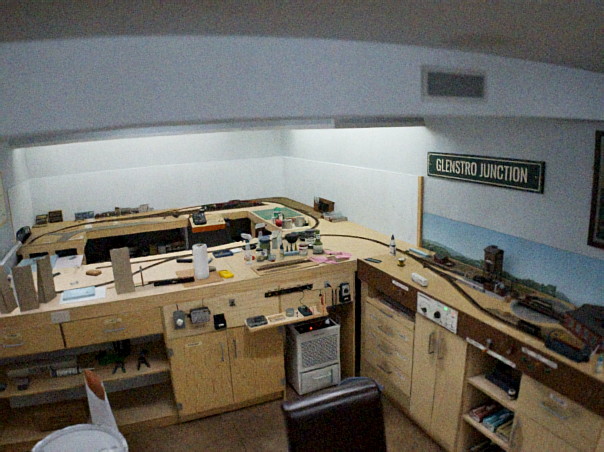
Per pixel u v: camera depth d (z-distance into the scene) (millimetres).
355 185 4293
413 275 2700
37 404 2869
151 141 5403
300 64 1141
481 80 1411
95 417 2364
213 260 3331
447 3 795
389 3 807
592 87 1691
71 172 5066
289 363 3308
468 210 2922
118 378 2653
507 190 2577
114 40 944
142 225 4719
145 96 999
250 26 975
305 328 3173
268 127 4159
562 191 2203
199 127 4812
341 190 4577
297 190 5702
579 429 1565
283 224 4243
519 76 1483
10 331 2307
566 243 2212
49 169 4949
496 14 861
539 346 1802
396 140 3605
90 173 5145
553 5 750
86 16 752
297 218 4363
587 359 1617
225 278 2920
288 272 3008
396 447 2611
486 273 2774
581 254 2126
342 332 3509
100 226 4690
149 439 2738
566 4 733
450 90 1365
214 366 2892
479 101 1412
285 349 3980
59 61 903
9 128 884
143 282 2791
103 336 2550
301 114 1169
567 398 1628
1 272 2352
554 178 2243
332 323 3236
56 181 4990
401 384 2856
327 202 4903
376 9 854
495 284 2468
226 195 5914
